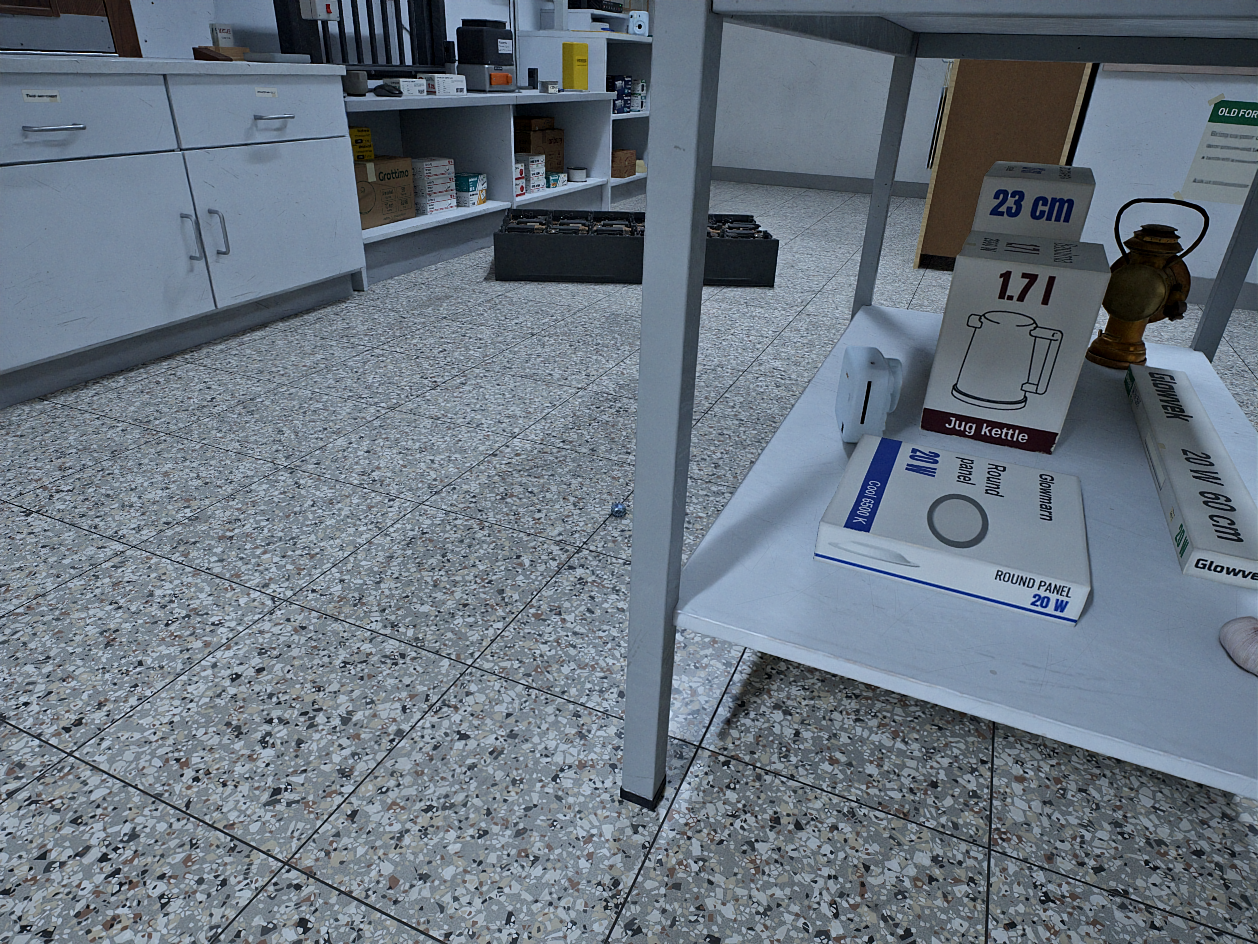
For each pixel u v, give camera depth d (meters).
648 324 0.568
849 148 4.862
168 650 0.976
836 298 2.610
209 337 2.010
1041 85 2.650
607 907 0.697
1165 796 0.827
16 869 0.711
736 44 4.877
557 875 0.723
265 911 0.684
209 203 1.864
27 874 0.707
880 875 0.734
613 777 0.825
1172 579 0.764
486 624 1.042
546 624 1.046
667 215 0.528
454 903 0.696
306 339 2.055
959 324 0.989
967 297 0.972
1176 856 0.763
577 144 3.902
